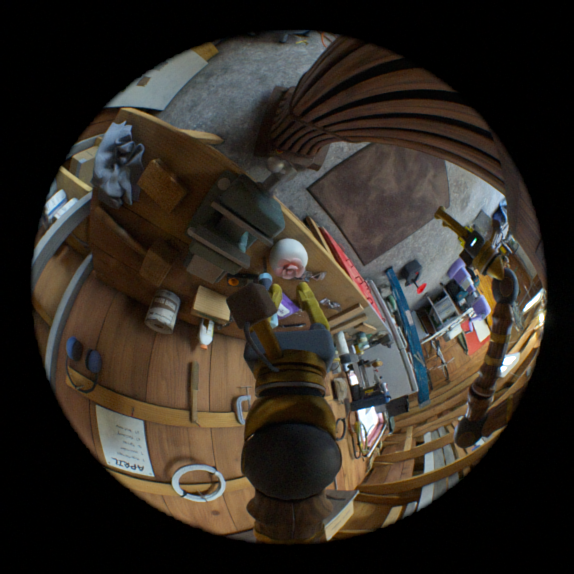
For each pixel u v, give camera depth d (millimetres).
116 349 290
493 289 100
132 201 191
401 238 1513
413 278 1991
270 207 185
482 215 967
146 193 195
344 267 905
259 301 90
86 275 238
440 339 3261
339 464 52
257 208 167
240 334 752
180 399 399
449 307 2302
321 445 60
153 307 373
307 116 219
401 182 974
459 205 1040
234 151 752
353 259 1727
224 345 712
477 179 595
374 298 1825
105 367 215
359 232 1425
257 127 640
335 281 512
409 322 1483
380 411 1353
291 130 406
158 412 287
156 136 112
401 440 1206
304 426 77
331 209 1212
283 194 1077
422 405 932
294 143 589
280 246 319
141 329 419
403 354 1289
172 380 422
